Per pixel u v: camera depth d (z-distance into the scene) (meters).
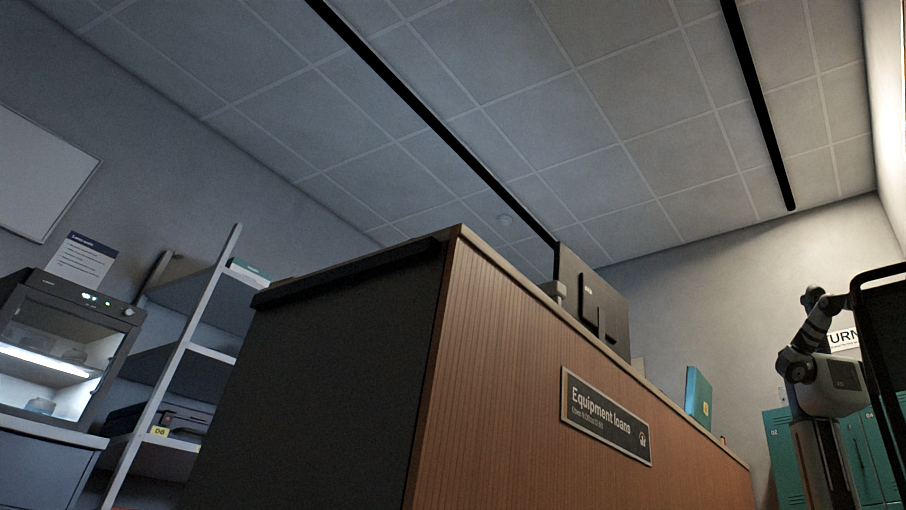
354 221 3.768
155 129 2.744
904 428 1.084
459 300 1.067
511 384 1.152
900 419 1.095
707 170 3.564
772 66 2.923
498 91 2.948
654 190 3.695
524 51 2.756
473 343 1.070
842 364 2.179
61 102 2.400
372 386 0.983
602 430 1.486
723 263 4.002
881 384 1.146
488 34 2.664
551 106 3.055
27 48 2.333
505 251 4.169
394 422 0.917
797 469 2.641
